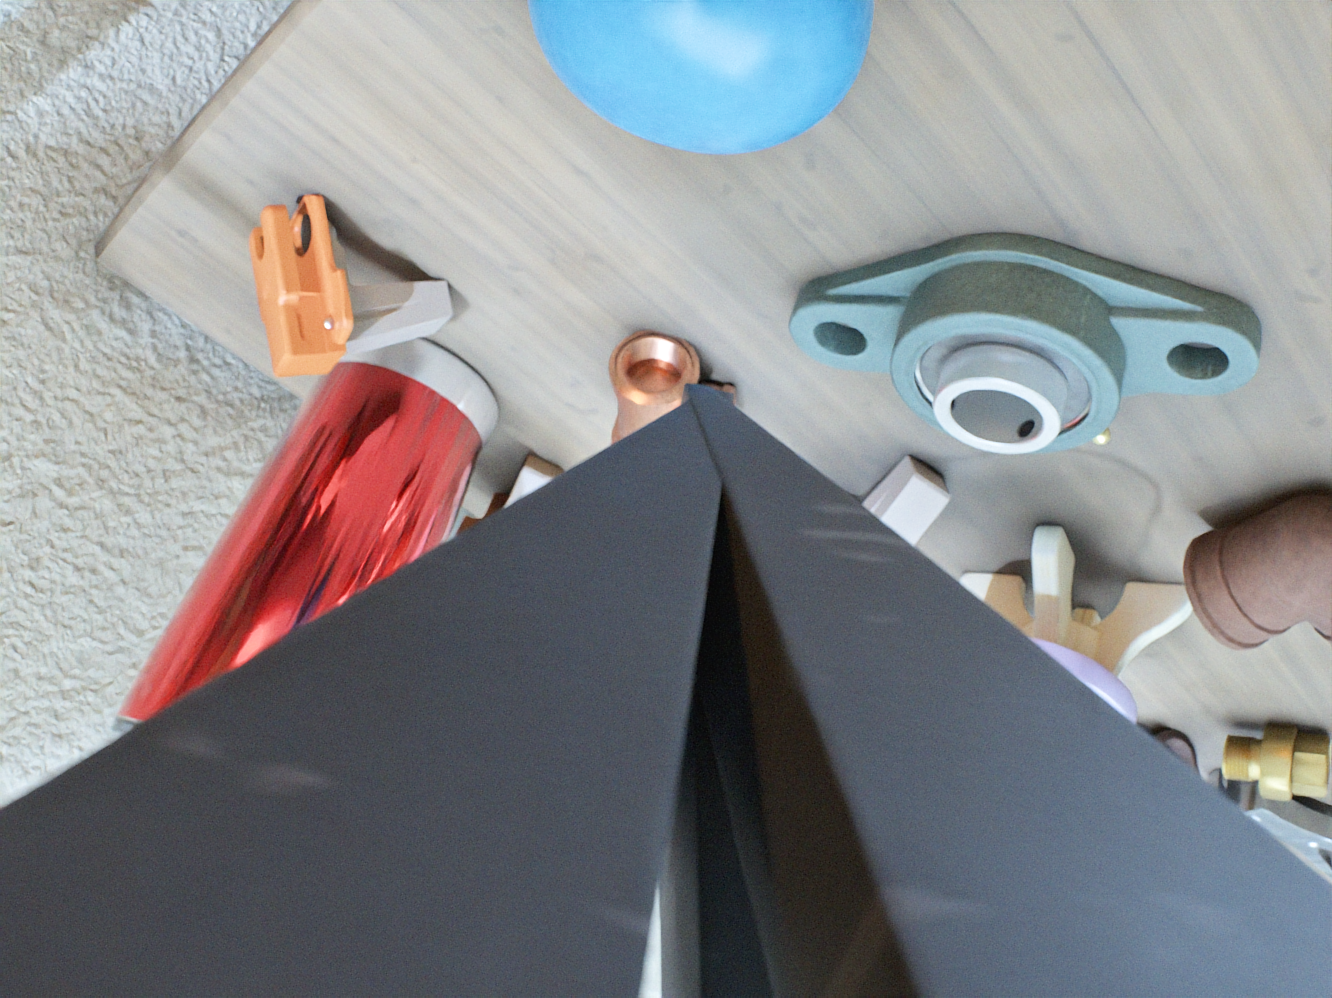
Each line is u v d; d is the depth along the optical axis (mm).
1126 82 230
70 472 465
